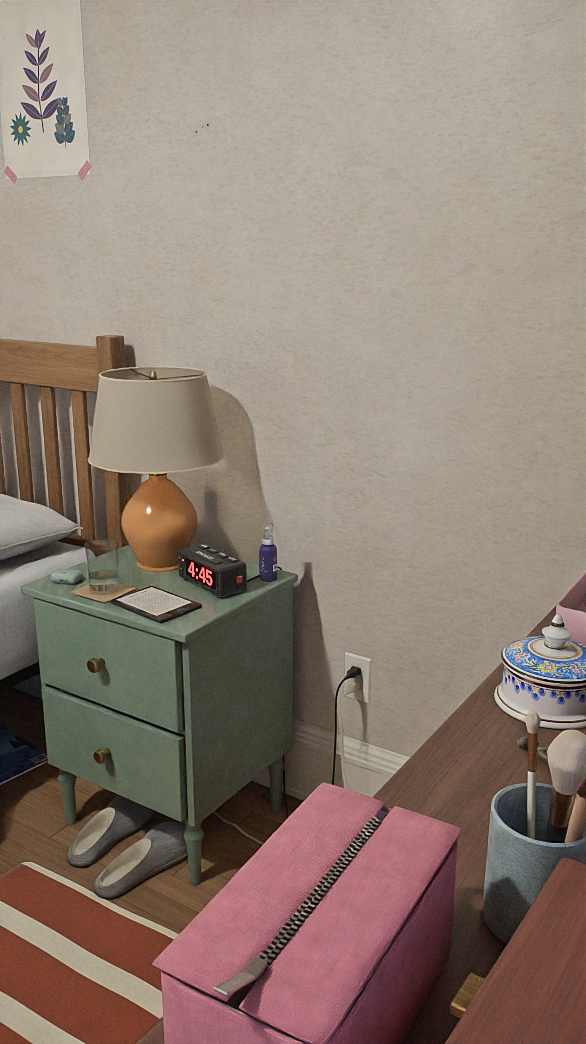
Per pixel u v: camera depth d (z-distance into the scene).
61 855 2.014
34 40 2.108
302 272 1.869
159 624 1.727
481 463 1.755
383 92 1.677
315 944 0.508
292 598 2.022
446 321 1.722
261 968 0.485
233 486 2.117
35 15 2.088
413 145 1.670
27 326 2.368
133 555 2.115
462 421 1.755
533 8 1.498
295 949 0.505
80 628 1.855
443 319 1.724
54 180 2.186
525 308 1.632
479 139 1.601
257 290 1.942
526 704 0.944
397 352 1.795
